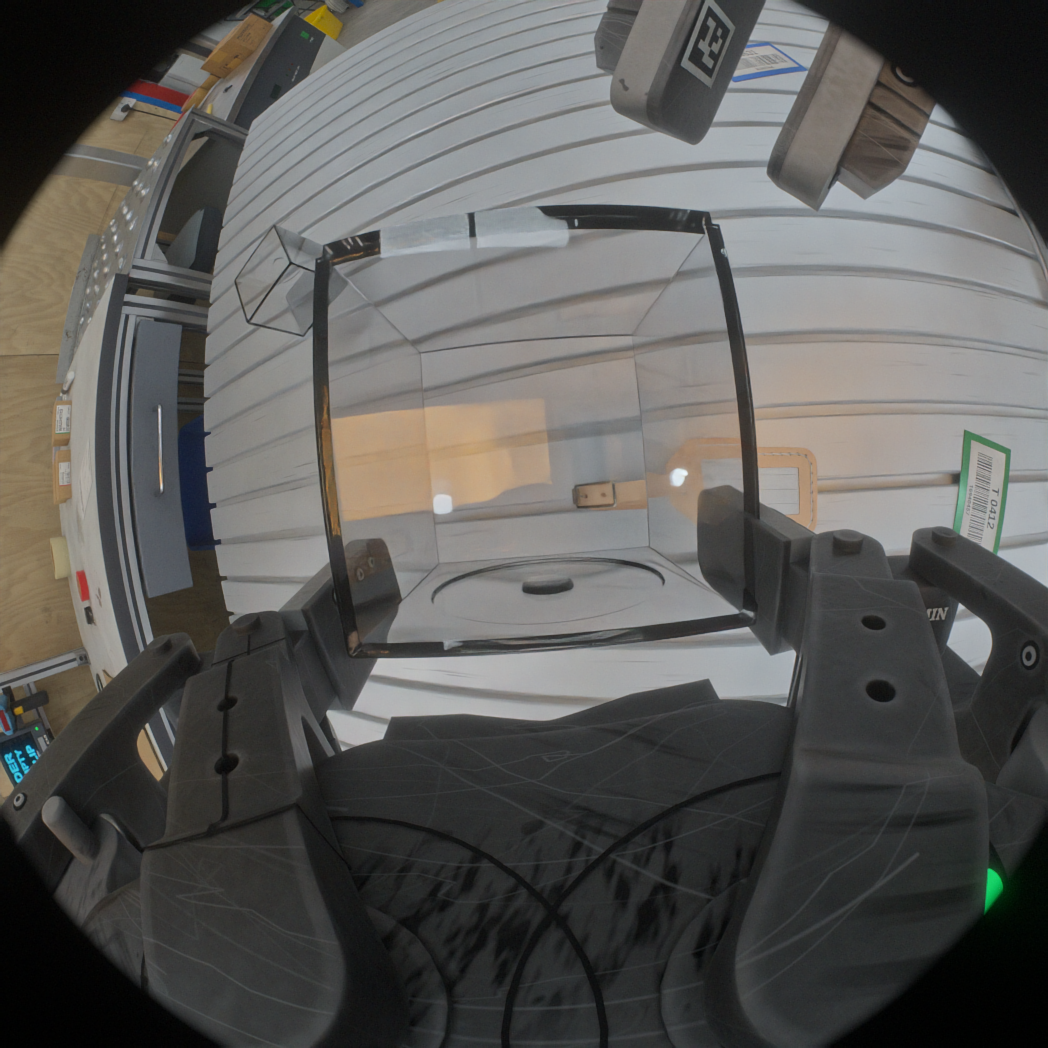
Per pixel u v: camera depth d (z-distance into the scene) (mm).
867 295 200
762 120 192
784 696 274
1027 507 160
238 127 476
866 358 211
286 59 513
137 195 408
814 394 231
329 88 338
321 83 343
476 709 363
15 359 447
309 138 359
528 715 344
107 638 468
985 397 169
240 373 437
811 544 54
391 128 313
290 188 380
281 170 382
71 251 517
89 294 545
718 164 223
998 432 168
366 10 1024
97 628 507
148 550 489
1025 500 161
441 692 376
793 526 63
